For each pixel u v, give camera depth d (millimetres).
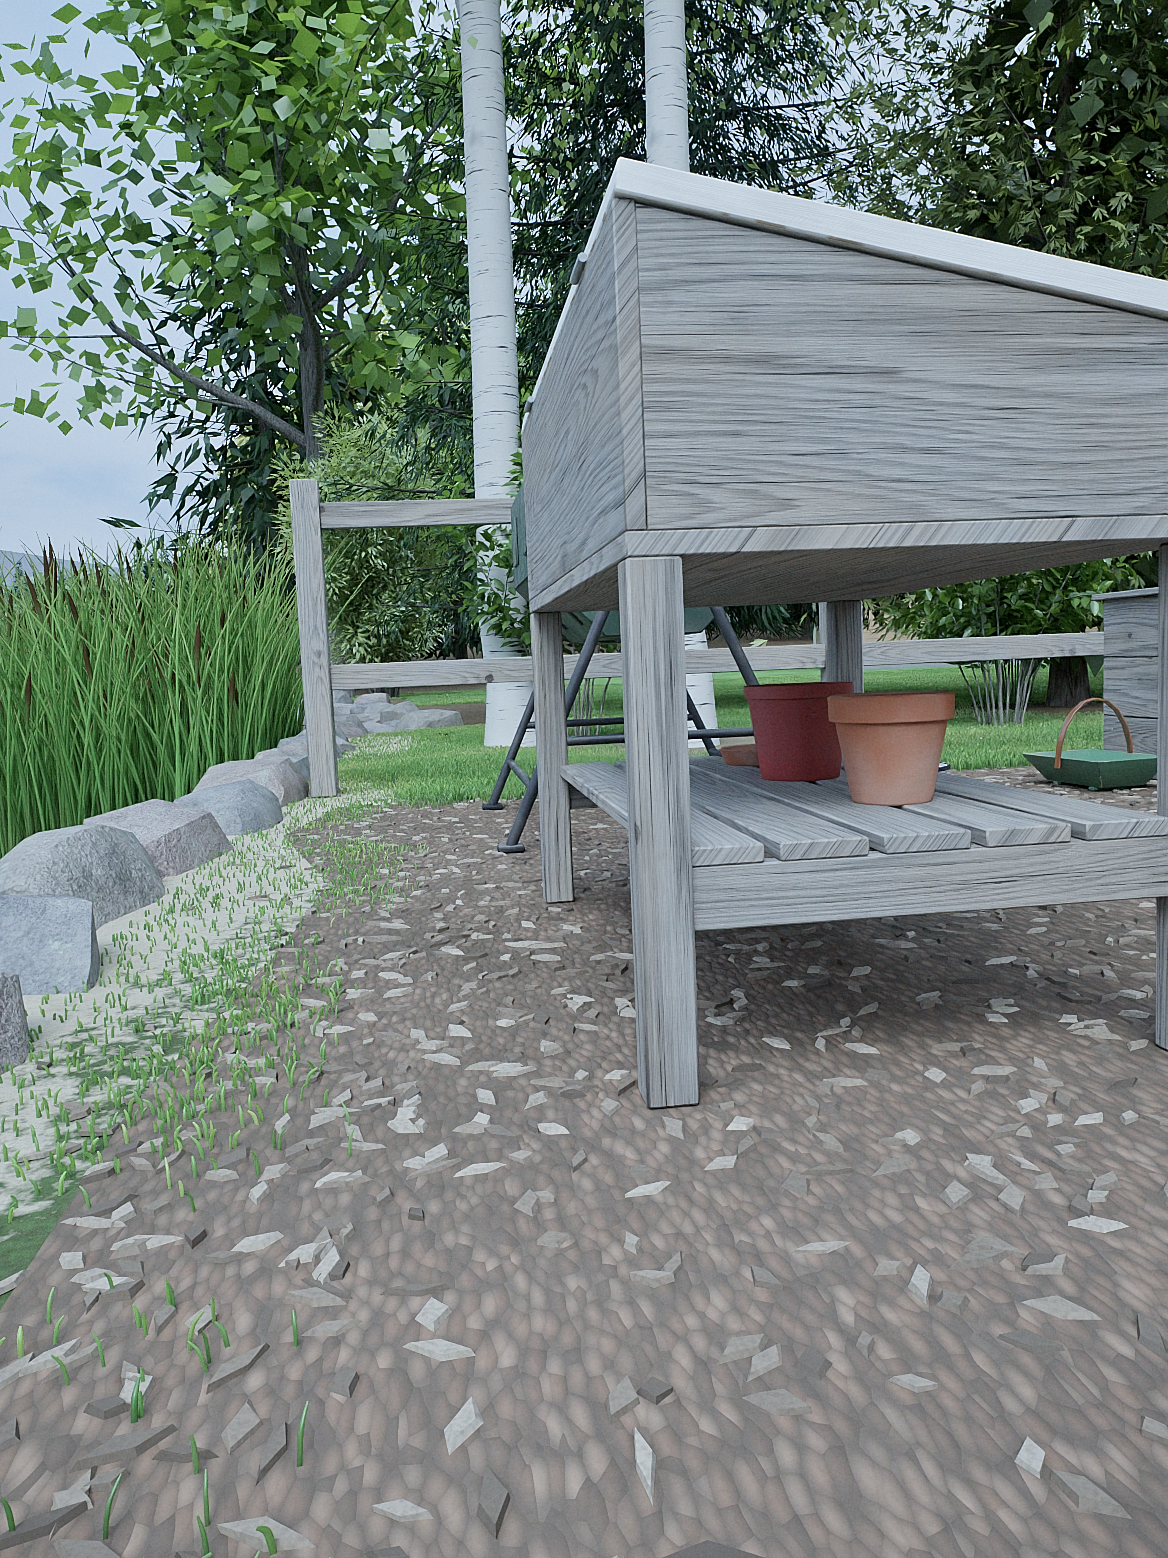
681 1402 638
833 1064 1152
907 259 1010
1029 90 6875
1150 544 1118
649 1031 1046
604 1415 630
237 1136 1013
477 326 5751
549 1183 915
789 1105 1052
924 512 1032
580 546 1293
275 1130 1001
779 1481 573
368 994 1464
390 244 18359
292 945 1749
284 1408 648
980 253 1009
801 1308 724
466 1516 559
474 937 1760
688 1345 691
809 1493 564
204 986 1512
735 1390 646
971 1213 836
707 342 994
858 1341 682
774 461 1011
